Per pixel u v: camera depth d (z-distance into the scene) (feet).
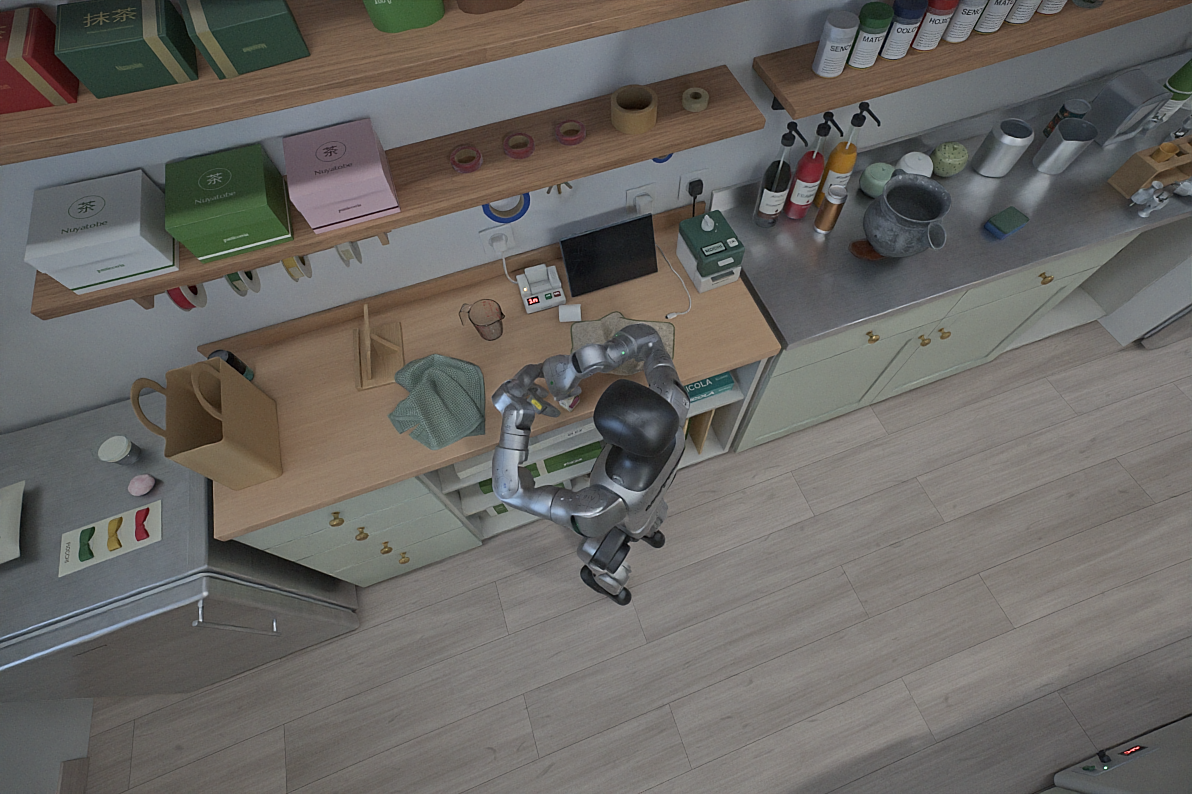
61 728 5.924
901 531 6.964
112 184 3.300
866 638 6.414
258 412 4.306
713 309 4.999
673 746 5.969
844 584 6.688
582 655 6.391
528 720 6.106
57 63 2.535
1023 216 5.293
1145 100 5.426
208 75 2.657
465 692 6.243
